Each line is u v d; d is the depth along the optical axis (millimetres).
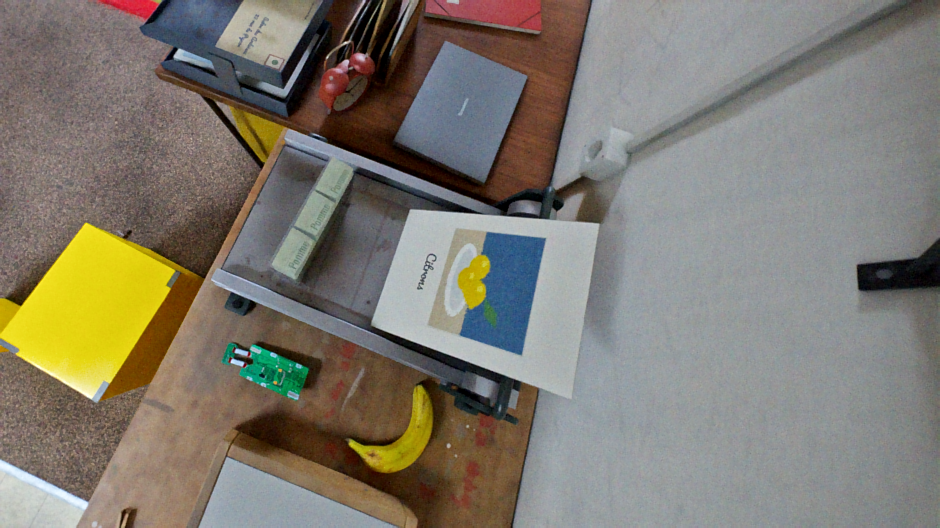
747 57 451
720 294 372
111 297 1000
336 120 835
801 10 406
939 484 212
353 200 635
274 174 643
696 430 345
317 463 536
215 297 603
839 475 249
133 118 1636
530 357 421
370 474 535
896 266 257
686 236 436
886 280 259
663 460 363
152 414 546
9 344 950
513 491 537
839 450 254
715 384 345
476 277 505
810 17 393
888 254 268
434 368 533
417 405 547
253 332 589
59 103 1642
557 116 867
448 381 552
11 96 1641
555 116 867
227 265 589
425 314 523
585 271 430
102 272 1020
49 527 1162
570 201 718
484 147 805
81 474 1211
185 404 552
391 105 855
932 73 282
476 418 565
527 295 455
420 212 616
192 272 1435
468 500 531
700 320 381
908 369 238
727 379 337
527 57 919
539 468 521
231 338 585
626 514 378
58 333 966
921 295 245
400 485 533
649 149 557
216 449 536
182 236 1478
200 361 572
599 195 634
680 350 390
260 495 470
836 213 306
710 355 359
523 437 560
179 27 764
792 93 380
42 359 944
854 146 312
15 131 1588
